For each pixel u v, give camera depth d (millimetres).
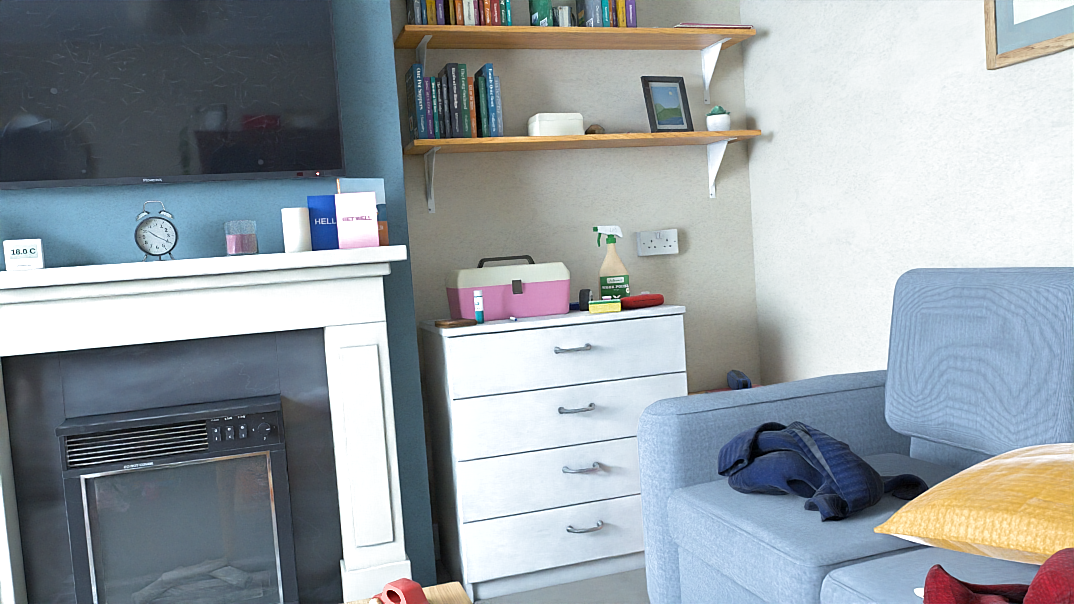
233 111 2236
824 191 2781
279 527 2251
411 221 2813
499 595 2523
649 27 3048
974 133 2186
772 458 1802
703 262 3147
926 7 2302
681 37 2900
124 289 2099
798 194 2916
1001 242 2136
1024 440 1747
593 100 2993
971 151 2200
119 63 2150
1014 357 1776
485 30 2642
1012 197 2093
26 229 2166
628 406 2595
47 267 2183
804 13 2800
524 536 2508
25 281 1997
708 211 3146
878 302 2583
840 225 2720
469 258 2877
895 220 2484
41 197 2173
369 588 2322
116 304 2117
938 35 2271
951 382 1937
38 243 2089
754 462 1809
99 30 2134
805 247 2904
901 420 2086
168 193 2264
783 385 2177
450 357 2421
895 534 1523
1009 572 1351
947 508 1453
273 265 2165
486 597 2511
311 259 2193
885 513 1676
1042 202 2015
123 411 2222
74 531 2102
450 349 2420
